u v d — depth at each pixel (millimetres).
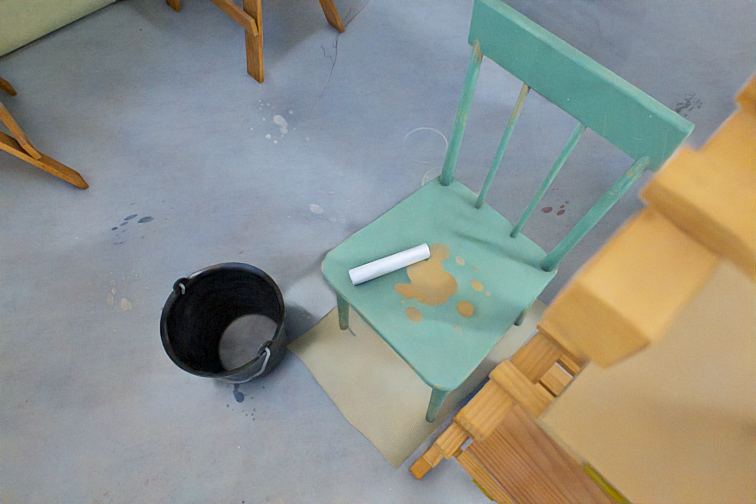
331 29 2036
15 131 1424
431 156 1746
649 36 2057
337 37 2015
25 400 1337
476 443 623
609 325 149
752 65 1991
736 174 165
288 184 1678
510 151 1763
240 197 1650
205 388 1361
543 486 602
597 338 159
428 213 1107
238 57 1950
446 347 967
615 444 362
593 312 151
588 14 2113
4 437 1293
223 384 1367
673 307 143
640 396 378
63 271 1513
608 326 150
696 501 345
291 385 1370
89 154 1718
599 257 150
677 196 147
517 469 610
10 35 1903
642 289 145
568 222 1632
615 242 152
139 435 1302
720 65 1987
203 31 2014
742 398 379
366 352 1416
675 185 148
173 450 1287
